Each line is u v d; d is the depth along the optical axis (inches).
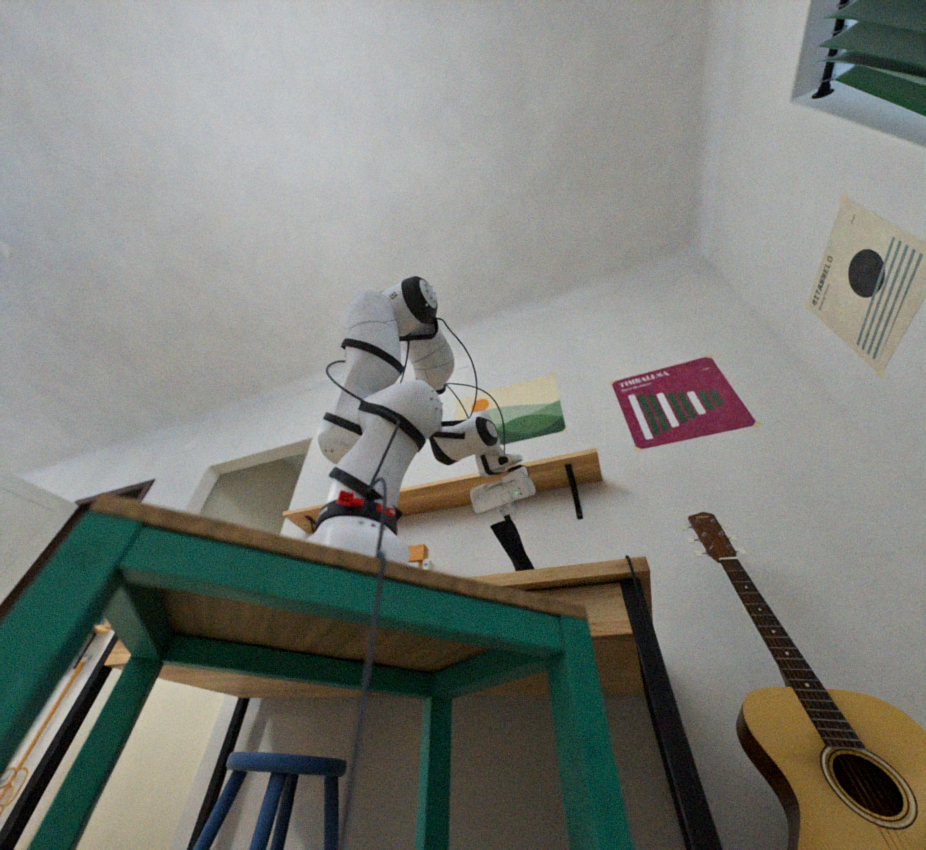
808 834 27.01
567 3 63.58
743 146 66.76
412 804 48.10
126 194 87.93
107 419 145.47
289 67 70.76
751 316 73.72
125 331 115.45
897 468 50.22
